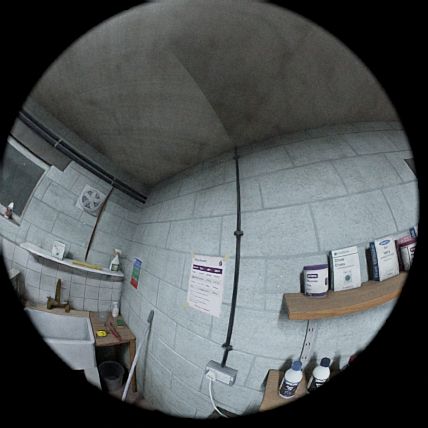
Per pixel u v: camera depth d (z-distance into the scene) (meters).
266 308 0.292
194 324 0.382
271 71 0.285
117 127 0.642
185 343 0.333
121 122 0.609
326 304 0.118
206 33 0.157
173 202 0.940
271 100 0.433
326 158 0.378
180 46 0.217
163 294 0.563
